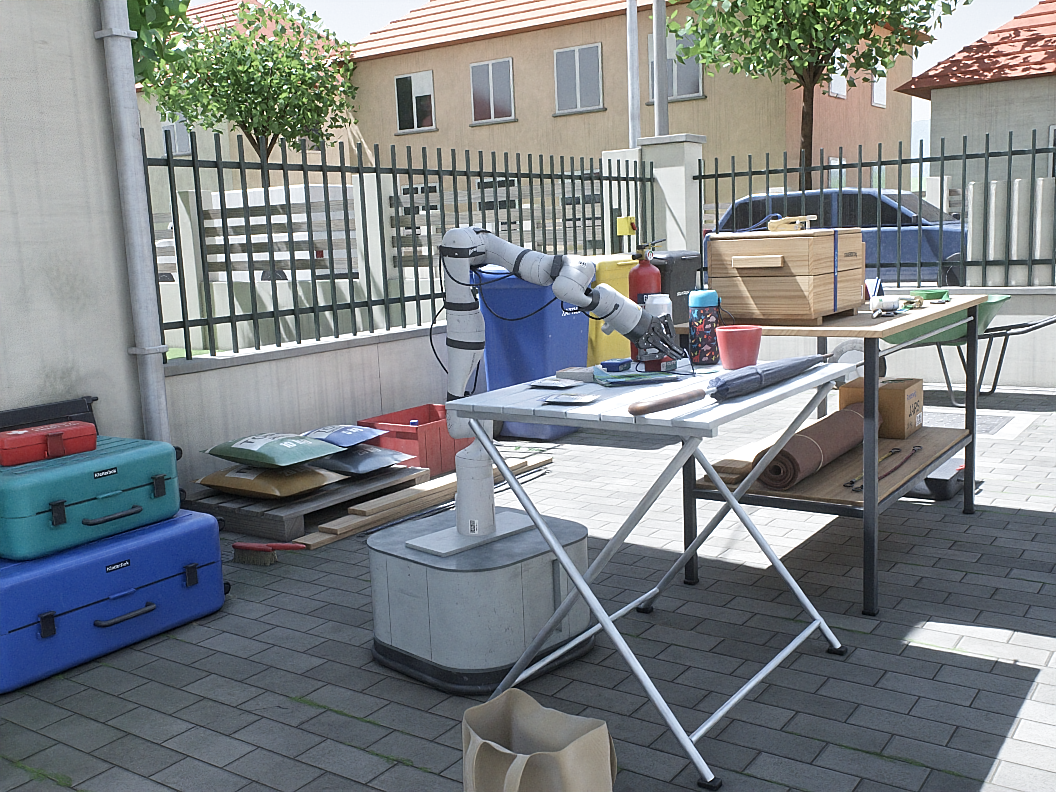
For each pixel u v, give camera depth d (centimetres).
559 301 515.2
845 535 348.9
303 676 254.7
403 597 248.9
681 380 232.6
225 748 220.3
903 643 258.8
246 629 287.7
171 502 292.7
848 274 297.2
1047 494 388.9
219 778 208.0
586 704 232.7
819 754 206.9
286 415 459.4
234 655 269.8
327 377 478.4
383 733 223.5
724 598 294.9
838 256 289.5
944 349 651.3
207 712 237.6
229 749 219.7
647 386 226.5
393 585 251.1
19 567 256.3
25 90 316.2
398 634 252.4
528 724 195.2
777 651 257.0
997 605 281.3
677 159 731.3
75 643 263.5
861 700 229.2
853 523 362.2
